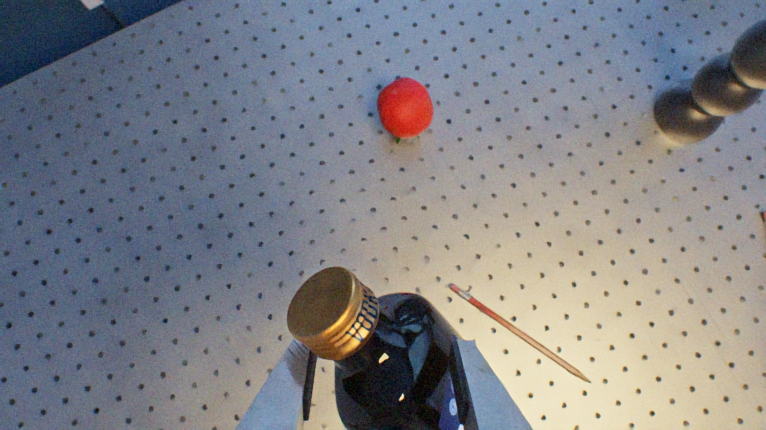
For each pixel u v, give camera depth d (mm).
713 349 527
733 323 532
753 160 566
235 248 549
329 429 514
